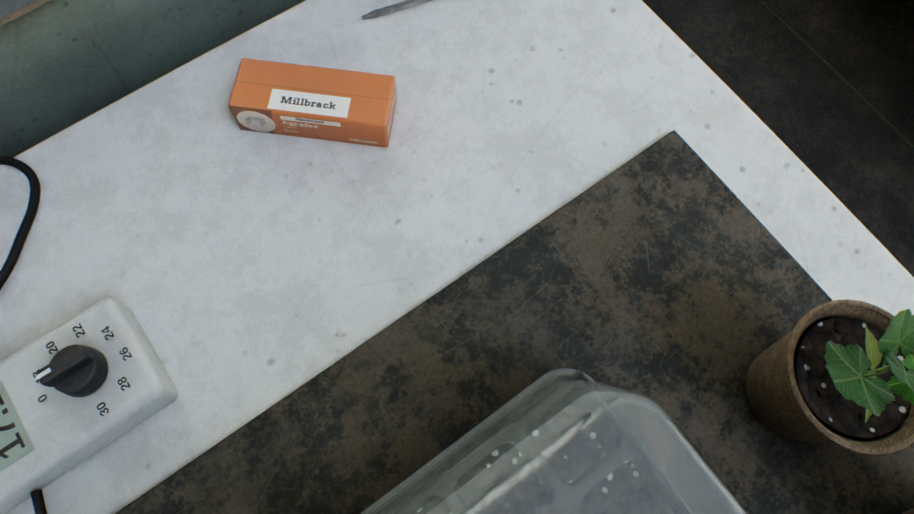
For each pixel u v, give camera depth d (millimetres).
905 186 1393
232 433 366
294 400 373
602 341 394
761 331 400
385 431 370
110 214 414
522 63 468
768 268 415
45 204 414
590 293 404
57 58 480
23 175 420
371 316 398
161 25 517
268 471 359
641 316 400
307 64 460
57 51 475
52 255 402
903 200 1381
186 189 422
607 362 389
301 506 353
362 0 482
